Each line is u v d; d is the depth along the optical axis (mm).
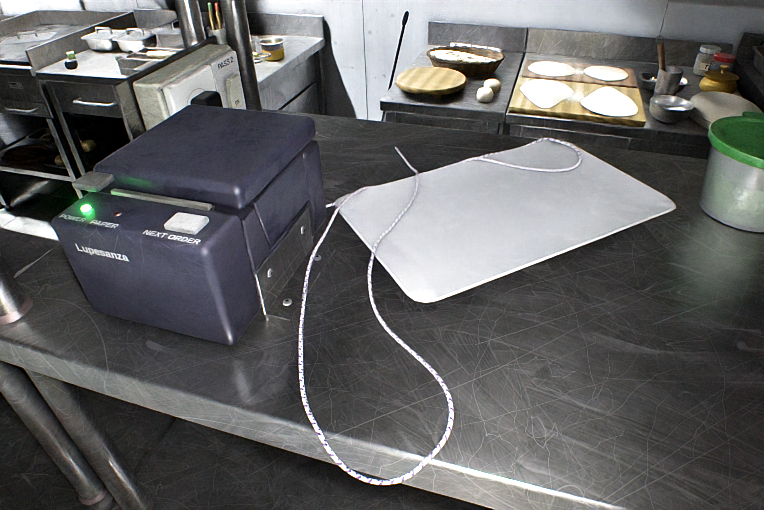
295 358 394
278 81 2189
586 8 2053
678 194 572
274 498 671
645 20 2012
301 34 2455
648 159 638
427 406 357
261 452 725
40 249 1126
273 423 353
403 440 336
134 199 391
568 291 448
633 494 302
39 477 695
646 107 1697
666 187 585
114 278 388
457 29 2228
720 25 1939
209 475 698
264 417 353
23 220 2793
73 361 396
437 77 1821
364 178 613
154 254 355
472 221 523
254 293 411
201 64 622
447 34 2253
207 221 362
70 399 506
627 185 569
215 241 349
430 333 412
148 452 728
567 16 2092
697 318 418
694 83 1880
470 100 1761
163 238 350
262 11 2475
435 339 407
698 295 440
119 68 2061
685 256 483
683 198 565
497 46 2219
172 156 407
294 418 351
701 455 320
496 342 403
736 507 292
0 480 691
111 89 2127
